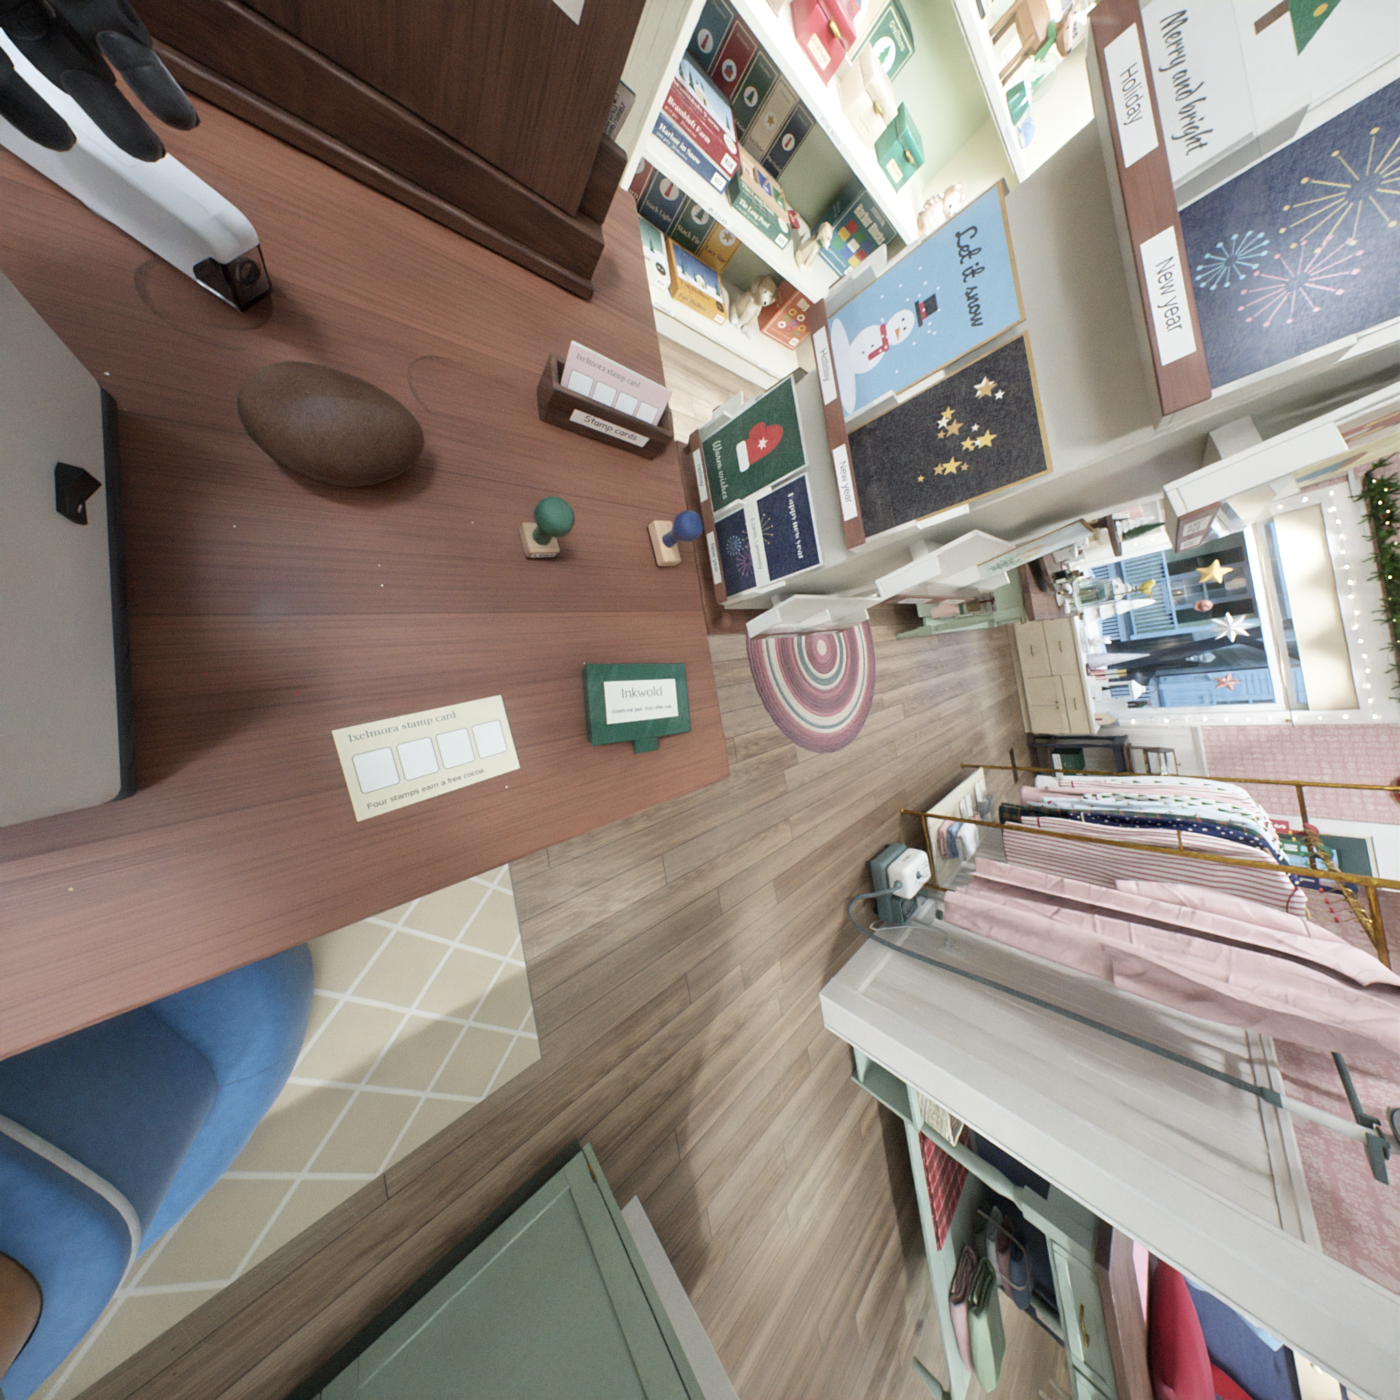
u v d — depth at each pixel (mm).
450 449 284
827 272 1659
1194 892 1486
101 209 190
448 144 259
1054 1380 2921
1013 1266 1884
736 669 1685
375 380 260
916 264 404
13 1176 377
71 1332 385
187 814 192
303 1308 754
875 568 615
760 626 667
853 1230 1742
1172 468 393
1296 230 240
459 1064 942
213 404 213
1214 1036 1342
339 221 258
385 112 241
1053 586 2136
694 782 386
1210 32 253
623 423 342
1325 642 3190
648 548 384
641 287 417
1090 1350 1310
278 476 226
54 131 143
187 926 188
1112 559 4119
